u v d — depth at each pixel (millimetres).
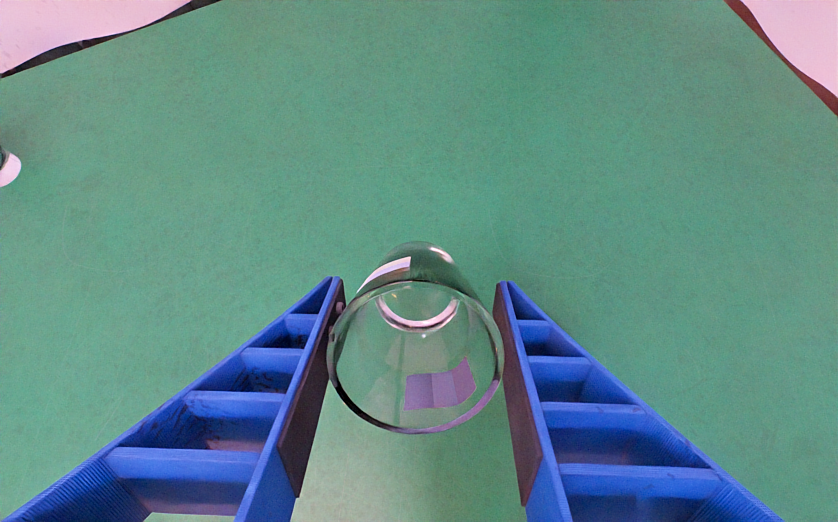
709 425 279
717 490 71
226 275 322
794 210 329
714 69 375
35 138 368
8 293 321
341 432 283
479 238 327
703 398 285
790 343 296
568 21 398
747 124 356
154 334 308
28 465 281
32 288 322
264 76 384
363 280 318
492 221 332
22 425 289
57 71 392
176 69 389
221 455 72
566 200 336
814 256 316
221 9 413
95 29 397
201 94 379
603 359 295
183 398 83
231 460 71
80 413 291
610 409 81
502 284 121
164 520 268
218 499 80
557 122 361
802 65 369
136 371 300
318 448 280
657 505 75
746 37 386
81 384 298
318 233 332
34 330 311
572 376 95
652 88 370
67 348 306
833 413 280
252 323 309
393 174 348
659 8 400
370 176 347
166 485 77
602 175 343
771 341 296
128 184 350
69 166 357
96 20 389
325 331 104
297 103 374
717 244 321
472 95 372
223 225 336
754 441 276
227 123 368
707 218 328
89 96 381
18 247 334
